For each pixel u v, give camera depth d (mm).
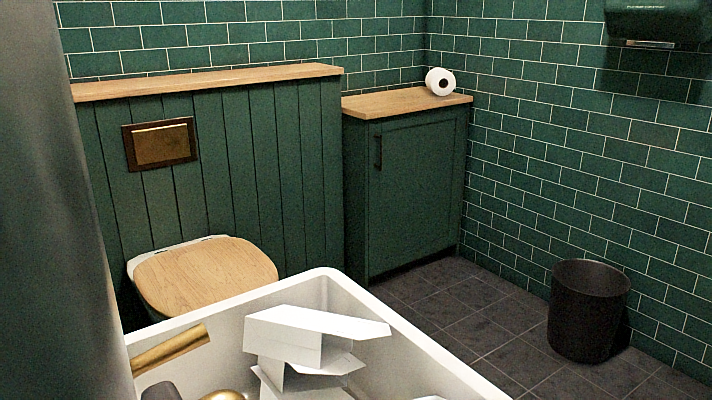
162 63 1706
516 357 1780
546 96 1897
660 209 1644
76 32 1534
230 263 1502
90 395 76
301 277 681
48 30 63
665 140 1586
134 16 1614
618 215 1767
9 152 60
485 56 2090
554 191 1959
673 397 1599
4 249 62
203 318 599
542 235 2051
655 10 1382
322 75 1846
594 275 1852
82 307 72
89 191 75
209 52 1788
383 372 607
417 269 2361
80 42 1548
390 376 597
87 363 74
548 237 2029
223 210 1792
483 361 1762
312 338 535
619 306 1662
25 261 64
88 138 1466
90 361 75
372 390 632
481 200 2285
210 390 624
